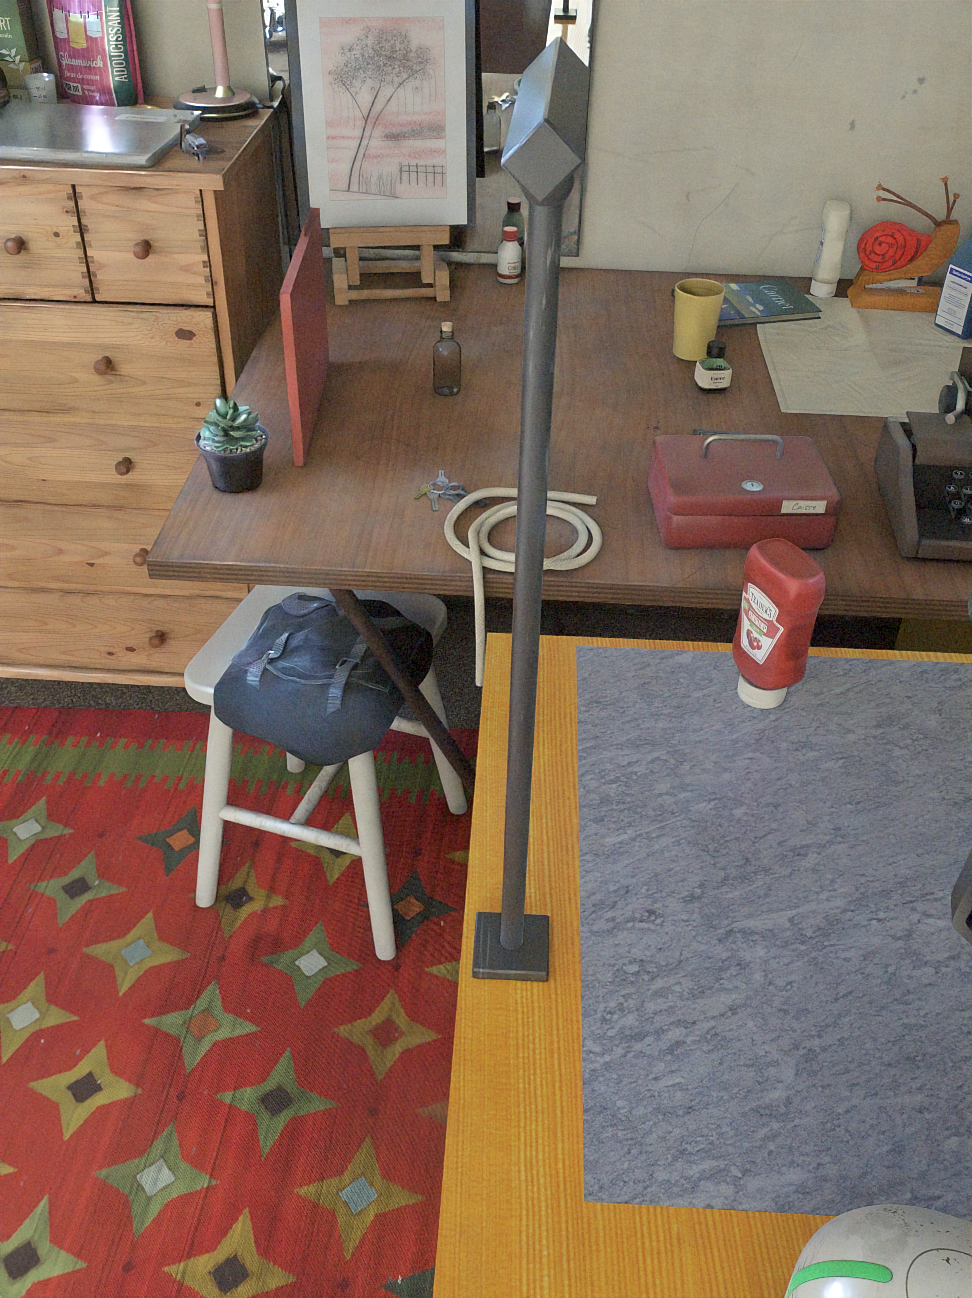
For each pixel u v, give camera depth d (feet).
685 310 5.912
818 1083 2.941
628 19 6.312
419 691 5.181
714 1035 3.042
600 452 5.308
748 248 6.984
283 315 4.763
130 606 7.140
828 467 5.239
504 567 4.536
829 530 4.653
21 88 6.389
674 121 6.597
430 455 5.258
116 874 6.525
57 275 5.928
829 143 6.616
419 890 6.477
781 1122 2.857
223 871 6.555
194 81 6.626
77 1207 5.078
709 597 4.531
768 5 6.234
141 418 6.366
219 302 5.984
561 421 5.533
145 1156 5.263
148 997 5.908
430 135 6.318
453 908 6.383
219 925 6.263
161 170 5.581
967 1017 3.098
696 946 3.261
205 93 6.360
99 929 6.229
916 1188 2.735
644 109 6.570
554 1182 2.733
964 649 5.776
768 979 3.180
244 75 6.592
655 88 6.503
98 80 6.353
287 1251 4.948
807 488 4.620
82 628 7.261
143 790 7.035
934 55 6.325
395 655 5.022
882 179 6.711
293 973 6.036
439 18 6.071
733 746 3.898
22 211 5.749
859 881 3.454
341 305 6.560
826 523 4.632
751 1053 3.003
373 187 6.400
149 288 5.953
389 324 6.369
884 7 6.207
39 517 6.793
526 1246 2.618
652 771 3.798
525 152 1.746
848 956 3.244
